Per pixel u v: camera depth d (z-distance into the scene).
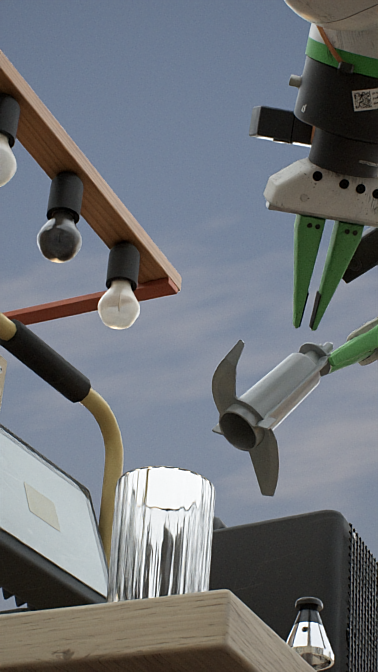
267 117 1.298
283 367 1.303
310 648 1.059
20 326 1.210
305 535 1.750
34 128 1.500
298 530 1.758
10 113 1.439
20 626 0.929
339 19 1.064
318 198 1.243
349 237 1.267
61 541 1.167
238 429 1.292
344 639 1.689
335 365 1.311
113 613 0.904
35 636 0.920
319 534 1.741
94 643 0.899
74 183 1.540
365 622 1.752
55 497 1.202
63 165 1.547
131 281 1.625
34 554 1.114
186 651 0.871
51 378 1.247
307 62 1.221
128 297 1.729
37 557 1.116
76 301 1.745
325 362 1.311
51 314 1.770
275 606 1.721
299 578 1.724
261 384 1.286
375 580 1.817
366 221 1.259
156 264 1.684
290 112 1.302
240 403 1.265
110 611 0.906
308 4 1.057
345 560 1.739
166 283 1.700
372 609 1.786
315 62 1.206
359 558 1.768
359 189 1.246
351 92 1.188
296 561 1.738
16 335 1.207
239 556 1.782
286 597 1.720
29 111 1.478
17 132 1.506
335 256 1.273
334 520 1.748
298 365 1.305
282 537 1.765
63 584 1.134
